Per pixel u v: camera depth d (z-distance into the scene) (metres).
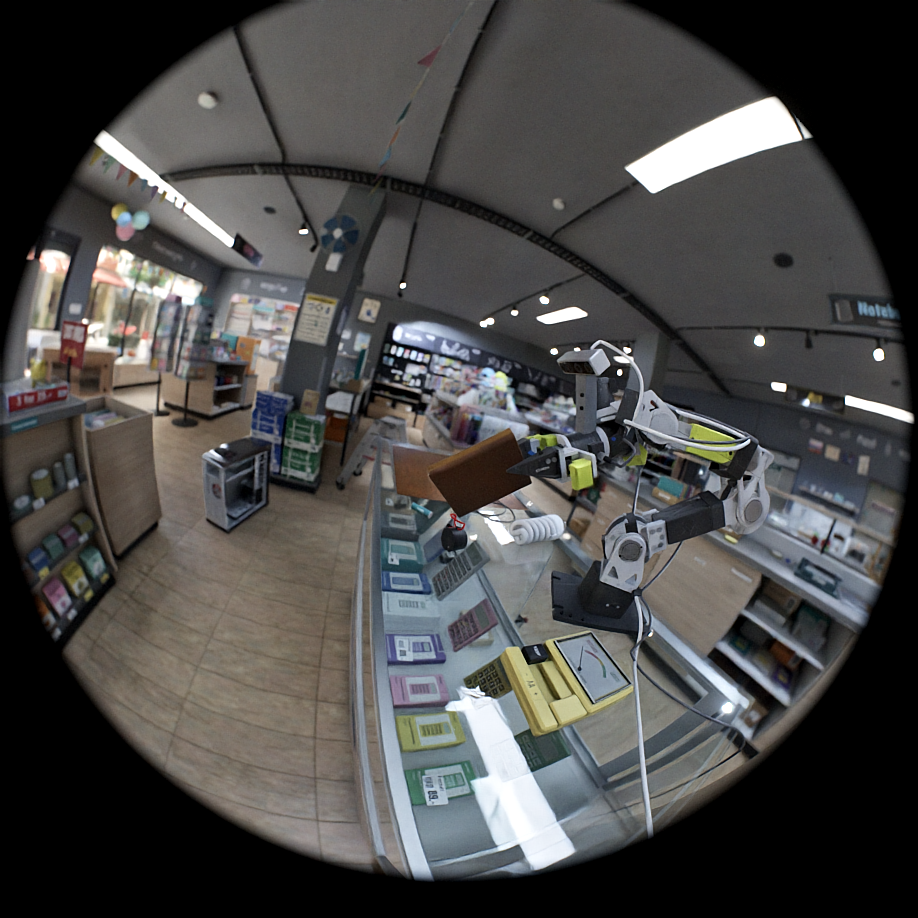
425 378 6.256
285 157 1.278
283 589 1.041
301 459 2.052
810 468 1.789
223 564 0.972
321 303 2.049
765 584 0.676
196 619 0.587
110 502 0.491
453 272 3.752
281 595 0.997
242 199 1.834
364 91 0.707
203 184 1.305
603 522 1.700
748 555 0.658
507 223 2.013
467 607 0.739
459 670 0.486
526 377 6.917
